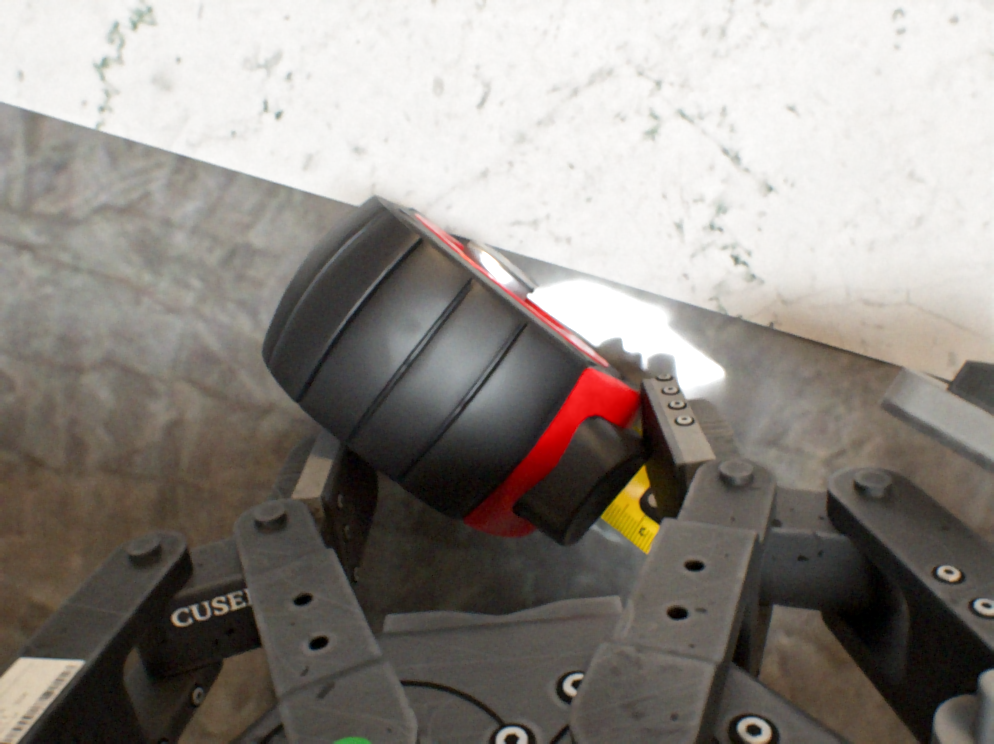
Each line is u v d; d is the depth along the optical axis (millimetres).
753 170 202
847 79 199
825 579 122
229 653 130
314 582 105
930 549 105
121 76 205
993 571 100
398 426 140
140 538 127
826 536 119
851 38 198
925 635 101
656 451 155
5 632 225
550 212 205
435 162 205
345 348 139
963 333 206
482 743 86
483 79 202
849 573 120
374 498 173
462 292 140
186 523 220
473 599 219
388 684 84
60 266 212
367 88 203
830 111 200
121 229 211
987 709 85
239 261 210
